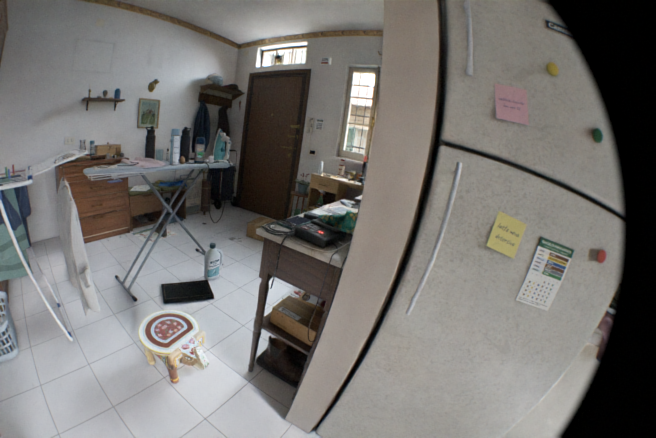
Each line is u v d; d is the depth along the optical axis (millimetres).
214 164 1715
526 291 292
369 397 587
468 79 304
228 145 1895
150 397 872
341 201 1406
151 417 777
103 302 1409
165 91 2665
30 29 1120
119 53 1999
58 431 547
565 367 194
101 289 1530
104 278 1661
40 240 1974
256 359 1177
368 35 2100
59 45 1447
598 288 151
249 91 3327
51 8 1164
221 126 3453
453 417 409
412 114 403
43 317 1106
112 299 1461
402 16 340
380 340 545
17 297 1164
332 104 2642
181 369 1068
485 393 351
